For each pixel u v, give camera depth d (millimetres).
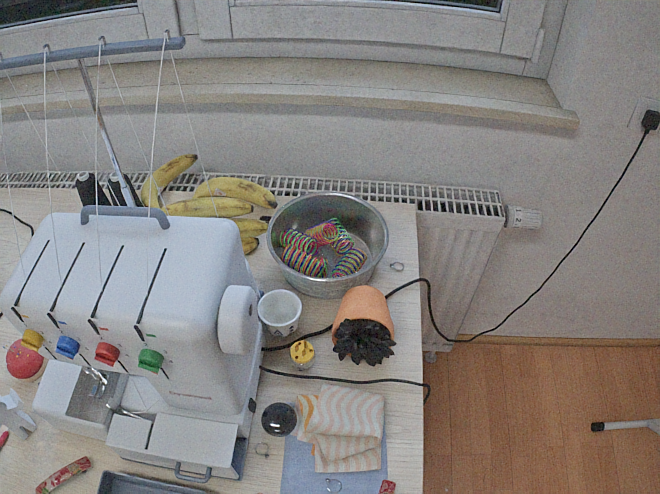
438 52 912
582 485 1187
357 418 601
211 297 422
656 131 831
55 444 579
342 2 836
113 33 901
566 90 826
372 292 680
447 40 871
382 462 582
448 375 1464
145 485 548
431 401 1406
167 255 446
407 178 1037
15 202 926
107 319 401
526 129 898
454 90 869
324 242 780
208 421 539
